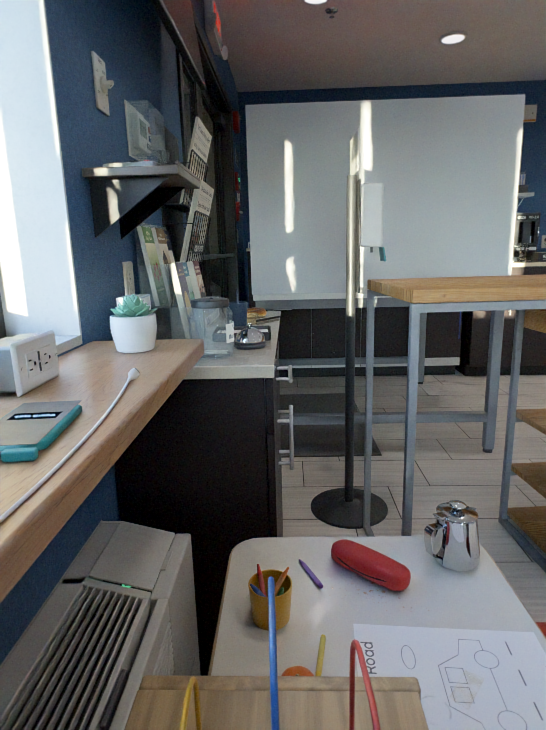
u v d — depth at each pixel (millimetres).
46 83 884
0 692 661
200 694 474
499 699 659
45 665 725
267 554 989
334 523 1991
